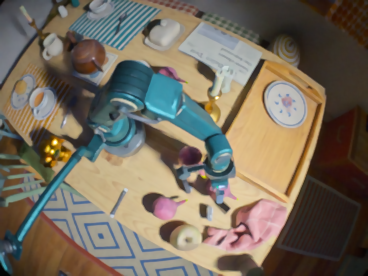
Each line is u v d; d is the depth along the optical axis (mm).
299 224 1285
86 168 634
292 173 633
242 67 729
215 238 551
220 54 741
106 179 627
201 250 576
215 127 378
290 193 591
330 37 821
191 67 732
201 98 701
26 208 1262
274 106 684
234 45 756
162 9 814
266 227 569
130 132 561
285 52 891
